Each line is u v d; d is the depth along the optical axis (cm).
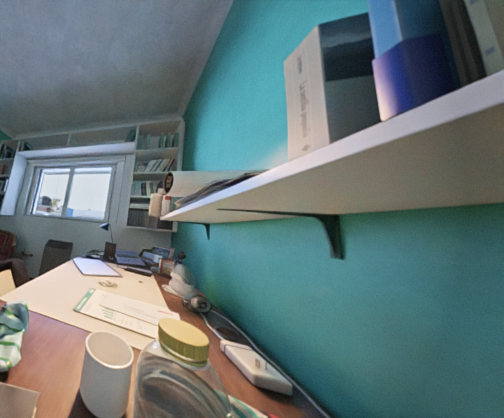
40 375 27.7
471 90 7.4
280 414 25.4
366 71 14.2
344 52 15.0
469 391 17.7
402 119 9.4
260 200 26.6
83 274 82.9
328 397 29.2
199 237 93.5
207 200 33.8
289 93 18.6
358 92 14.0
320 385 30.5
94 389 22.8
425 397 20.1
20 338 32.3
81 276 81.2
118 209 183.3
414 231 22.4
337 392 28.1
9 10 108.1
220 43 97.0
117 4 99.7
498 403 16.3
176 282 72.8
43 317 44.2
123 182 190.7
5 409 20.6
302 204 26.4
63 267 93.8
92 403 22.5
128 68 138.8
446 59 8.9
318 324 32.0
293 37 45.9
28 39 124.5
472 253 18.4
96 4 100.7
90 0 99.2
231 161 69.8
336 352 28.9
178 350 16.4
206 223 83.0
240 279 55.5
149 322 45.6
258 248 49.3
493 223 17.5
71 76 152.1
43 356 31.6
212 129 93.6
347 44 15.0
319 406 27.4
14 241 188.0
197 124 121.8
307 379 32.7
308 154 14.4
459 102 7.7
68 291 62.0
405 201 19.9
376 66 10.7
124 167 194.4
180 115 184.3
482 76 8.1
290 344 36.8
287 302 38.6
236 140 68.0
